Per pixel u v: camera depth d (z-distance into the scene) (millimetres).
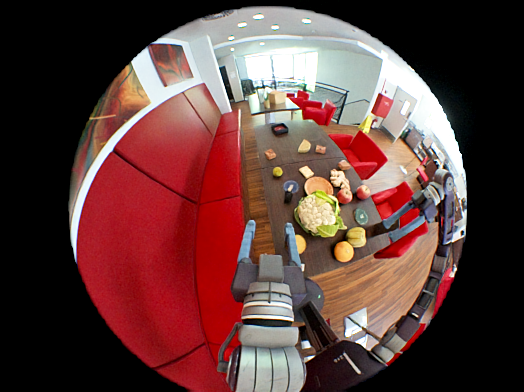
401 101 1036
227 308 612
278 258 134
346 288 1076
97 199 160
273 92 1118
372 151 721
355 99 2244
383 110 1715
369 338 571
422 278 651
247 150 2374
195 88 1055
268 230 1546
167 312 365
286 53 3406
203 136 1284
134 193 411
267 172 651
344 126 2607
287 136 801
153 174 566
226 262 759
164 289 436
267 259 131
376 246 397
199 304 624
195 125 1109
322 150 660
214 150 1386
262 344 59
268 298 96
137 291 262
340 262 401
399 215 224
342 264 396
